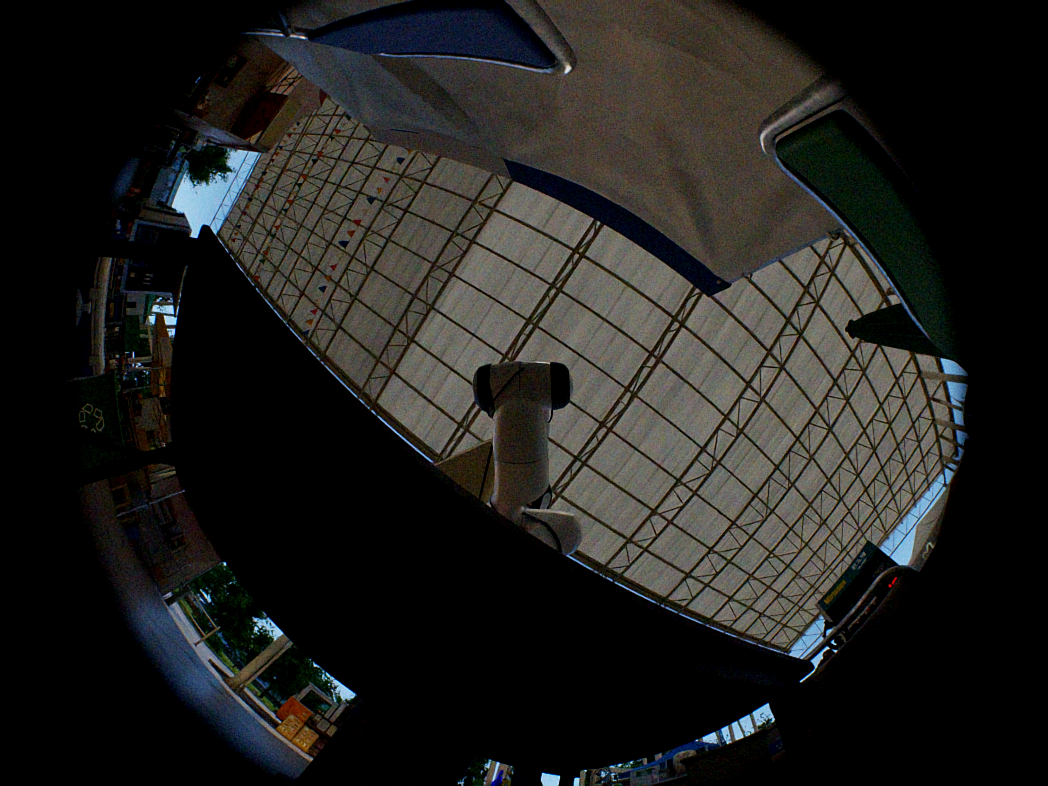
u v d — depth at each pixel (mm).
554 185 1403
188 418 342
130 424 1843
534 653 211
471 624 220
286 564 289
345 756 322
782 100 190
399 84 805
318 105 2702
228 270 250
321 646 329
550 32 110
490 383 587
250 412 256
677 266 1422
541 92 664
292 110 1867
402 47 178
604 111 619
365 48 177
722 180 589
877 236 95
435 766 408
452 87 768
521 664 218
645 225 1252
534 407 529
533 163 1247
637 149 722
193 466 245
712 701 177
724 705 173
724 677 137
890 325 660
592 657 199
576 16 266
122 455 359
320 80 785
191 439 350
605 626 171
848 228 146
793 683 120
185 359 322
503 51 159
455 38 142
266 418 247
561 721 229
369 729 492
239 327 206
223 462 302
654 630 182
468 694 250
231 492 308
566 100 652
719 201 689
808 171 119
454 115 994
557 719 229
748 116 305
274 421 243
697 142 515
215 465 316
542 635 205
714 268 1120
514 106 796
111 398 327
